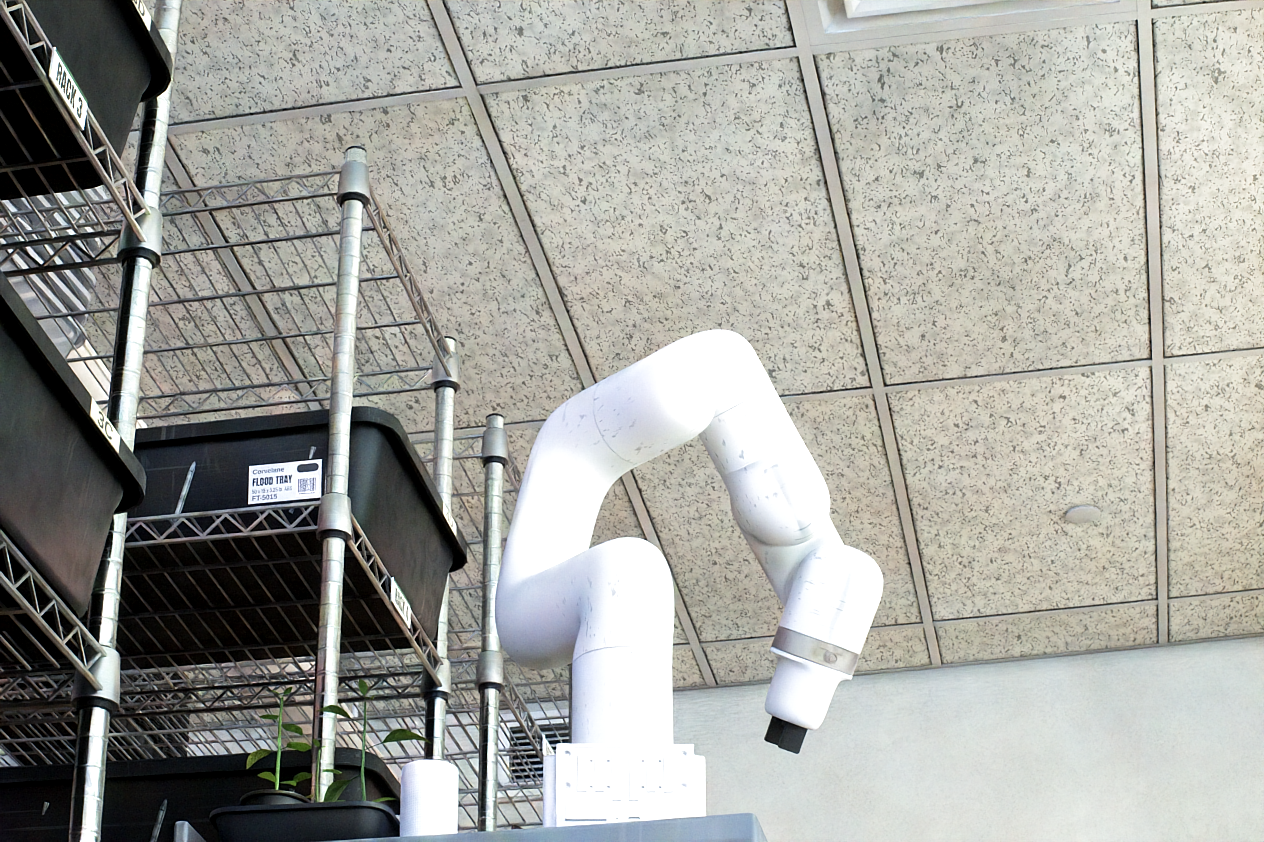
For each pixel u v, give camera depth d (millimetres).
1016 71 4665
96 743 1983
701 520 6174
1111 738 6726
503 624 2155
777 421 2288
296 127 4803
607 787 1951
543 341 5469
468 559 6347
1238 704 6700
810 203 5032
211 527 2796
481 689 3355
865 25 4557
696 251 5176
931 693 6890
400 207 5035
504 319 5392
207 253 5168
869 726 6878
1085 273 5248
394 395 5660
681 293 5310
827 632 2280
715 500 6087
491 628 3393
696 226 5100
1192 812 6579
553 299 5322
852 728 6884
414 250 5166
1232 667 6755
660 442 2226
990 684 6869
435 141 4847
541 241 5143
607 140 4850
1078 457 5920
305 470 2874
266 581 2958
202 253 5167
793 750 2292
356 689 3386
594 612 2069
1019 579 6467
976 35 4570
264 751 2035
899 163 4916
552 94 4724
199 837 1975
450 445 3304
